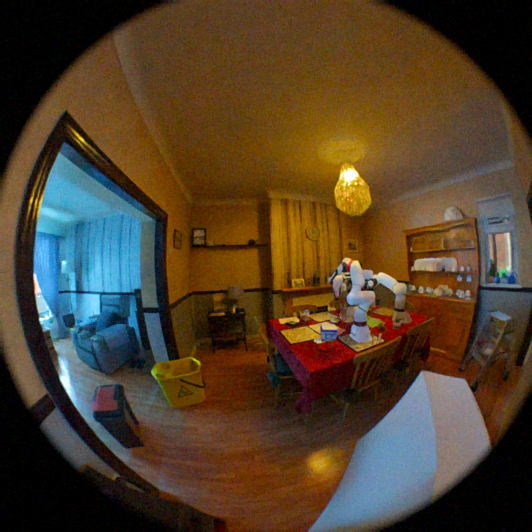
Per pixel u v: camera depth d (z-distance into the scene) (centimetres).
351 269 132.0
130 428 43.1
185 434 73.6
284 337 135.4
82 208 151.8
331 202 289.6
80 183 41.5
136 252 233.5
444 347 124.4
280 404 125.4
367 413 92.7
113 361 122.7
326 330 101.3
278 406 122.6
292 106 87.6
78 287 184.7
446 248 152.0
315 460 56.3
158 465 31.8
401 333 107.4
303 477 42.1
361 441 55.9
